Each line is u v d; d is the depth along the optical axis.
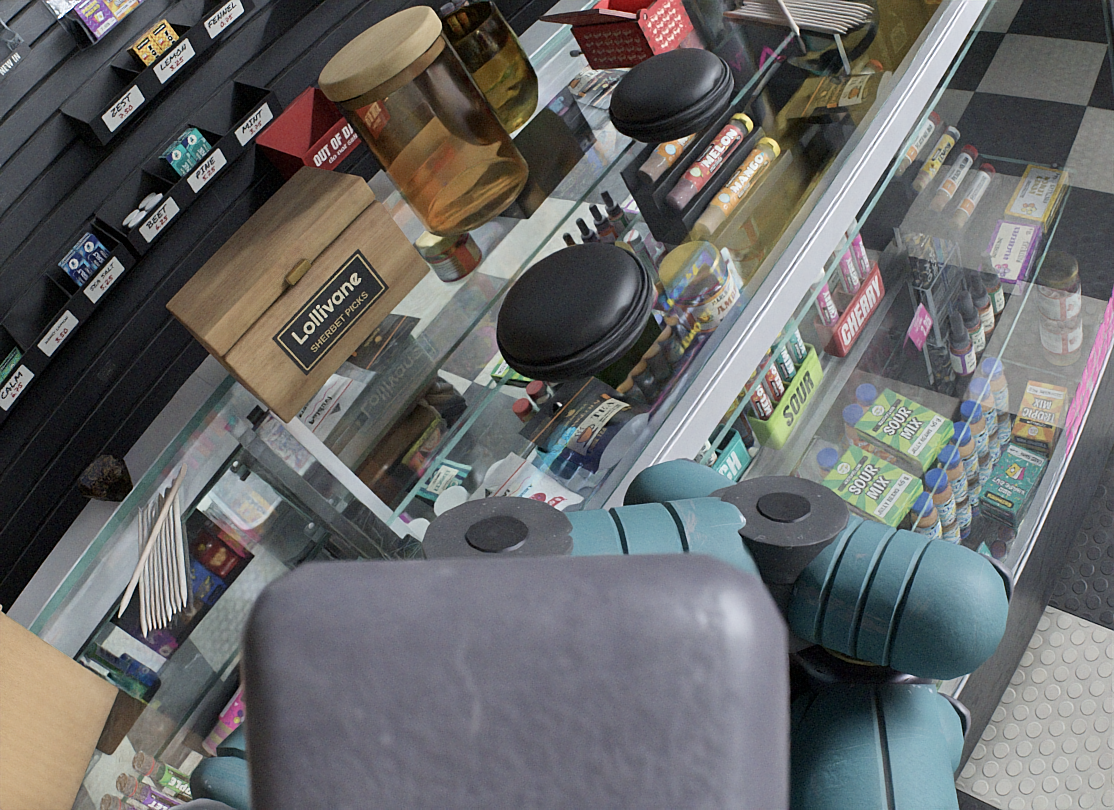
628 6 0.608
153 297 1.825
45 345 1.535
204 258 1.887
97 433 1.804
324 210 0.483
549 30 0.710
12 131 1.493
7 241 1.552
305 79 1.932
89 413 1.795
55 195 1.602
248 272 0.482
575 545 0.156
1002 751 1.015
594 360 0.389
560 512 0.164
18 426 1.665
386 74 0.462
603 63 0.608
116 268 1.607
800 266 0.394
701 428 0.371
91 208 1.667
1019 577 0.894
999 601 0.141
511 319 0.409
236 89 1.819
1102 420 1.071
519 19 2.298
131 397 1.845
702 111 0.479
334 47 1.957
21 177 1.537
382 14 2.015
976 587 0.140
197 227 1.855
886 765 0.140
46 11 1.461
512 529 0.159
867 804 0.133
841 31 0.500
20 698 0.372
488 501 0.169
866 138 0.426
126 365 1.833
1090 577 1.096
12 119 1.486
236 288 0.476
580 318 0.387
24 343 1.632
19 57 1.309
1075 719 0.985
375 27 0.509
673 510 0.165
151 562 0.482
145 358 1.847
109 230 1.690
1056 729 0.992
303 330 0.495
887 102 0.437
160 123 1.722
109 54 1.591
